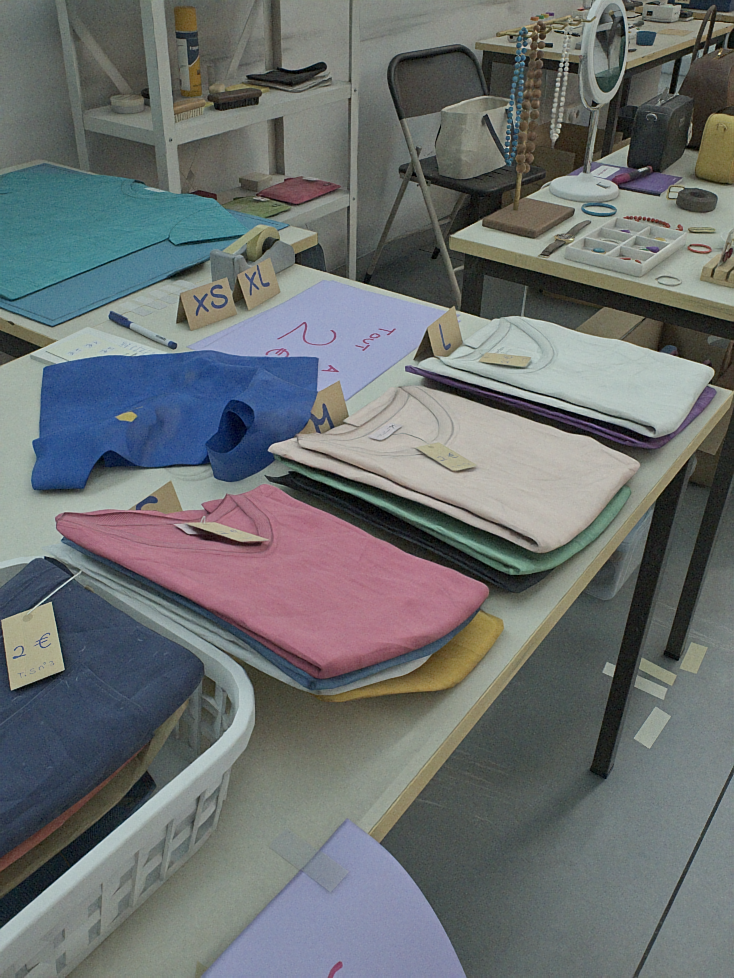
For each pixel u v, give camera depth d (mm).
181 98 2286
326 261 3264
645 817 1530
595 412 1045
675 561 2094
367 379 1203
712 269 1496
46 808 522
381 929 607
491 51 3456
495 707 1723
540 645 1861
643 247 1612
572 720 1700
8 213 1759
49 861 604
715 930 1370
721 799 1563
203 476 1010
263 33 2636
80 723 570
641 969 1320
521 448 1012
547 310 3250
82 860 501
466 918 1378
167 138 2009
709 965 1327
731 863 1463
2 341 1438
